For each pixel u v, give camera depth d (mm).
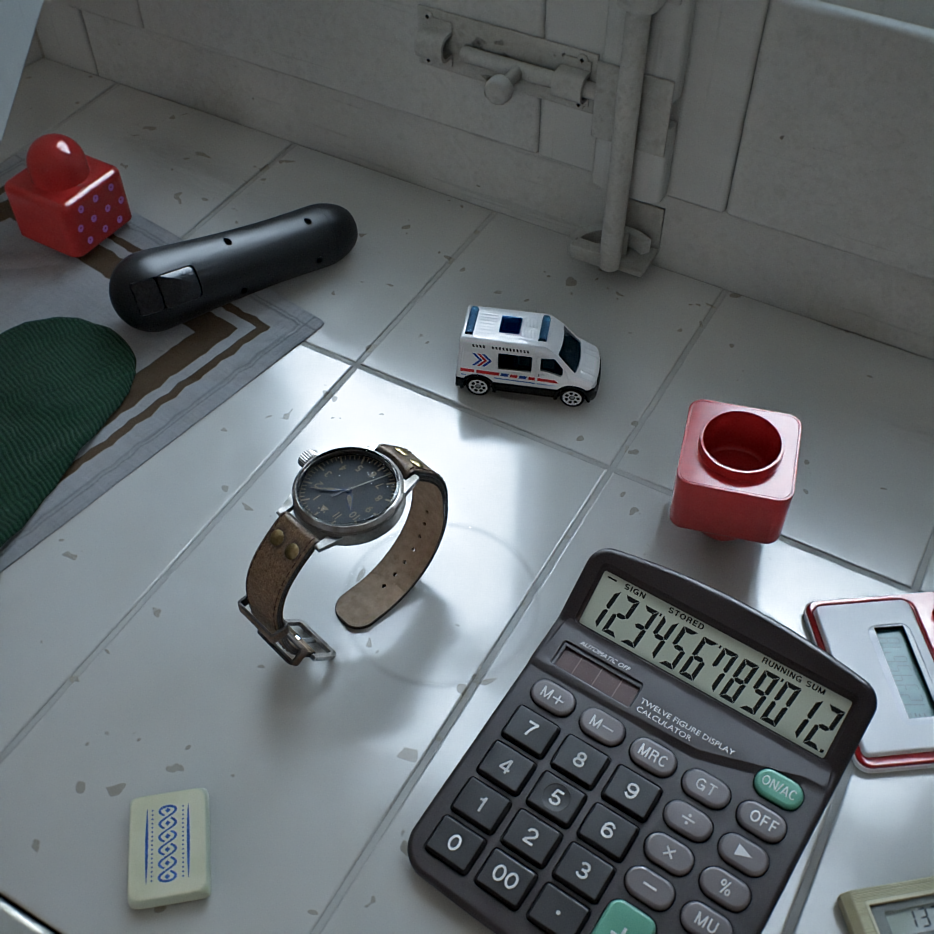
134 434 543
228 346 583
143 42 715
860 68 485
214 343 584
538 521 510
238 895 400
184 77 718
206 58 696
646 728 417
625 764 410
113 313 599
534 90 574
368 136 673
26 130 715
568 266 628
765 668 417
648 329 594
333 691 453
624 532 506
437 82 604
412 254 635
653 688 425
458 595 484
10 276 620
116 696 451
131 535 504
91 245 624
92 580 488
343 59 626
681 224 602
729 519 464
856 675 405
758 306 607
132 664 461
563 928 378
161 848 403
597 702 425
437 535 473
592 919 381
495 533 505
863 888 394
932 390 565
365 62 620
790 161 532
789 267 586
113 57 739
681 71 521
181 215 657
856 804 422
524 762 411
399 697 451
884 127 498
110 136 711
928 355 580
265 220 598
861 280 570
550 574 491
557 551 500
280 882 403
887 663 453
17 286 614
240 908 397
